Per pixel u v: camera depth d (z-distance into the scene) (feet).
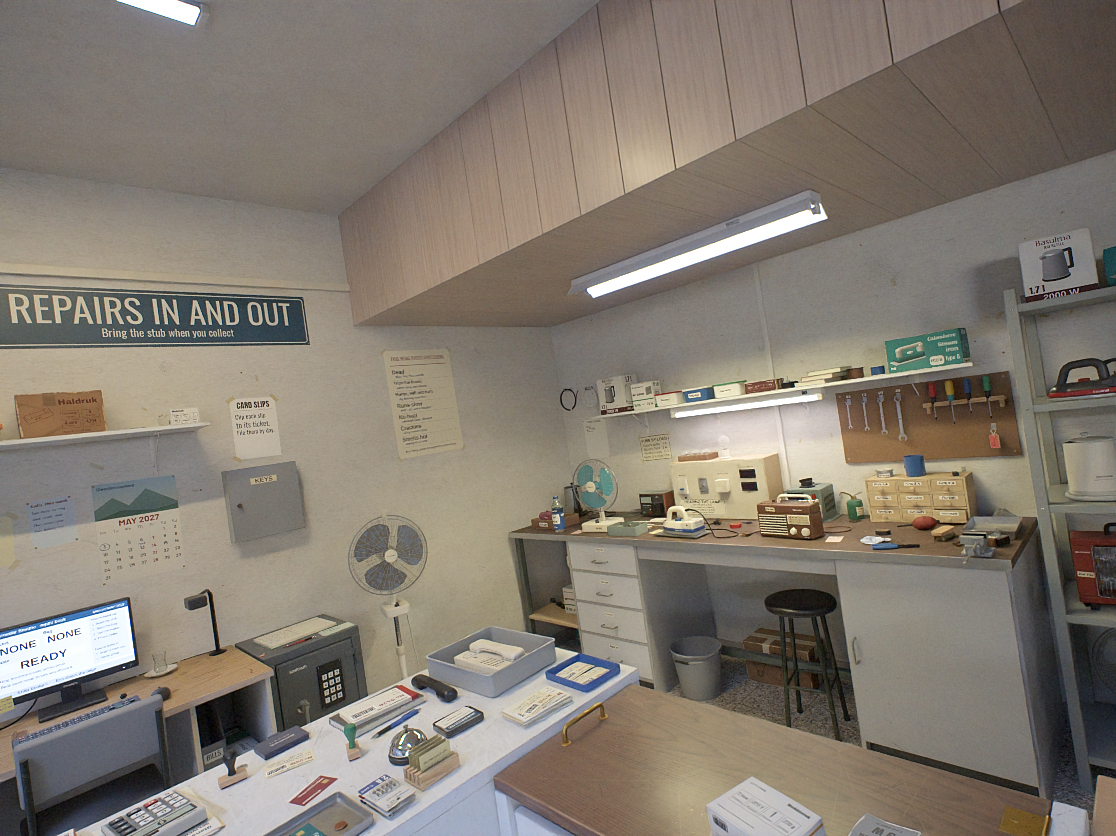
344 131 8.082
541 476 13.743
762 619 11.187
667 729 4.009
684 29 5.586
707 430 11.640
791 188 6.893
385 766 3.941
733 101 5.312
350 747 4.131
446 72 7.103
